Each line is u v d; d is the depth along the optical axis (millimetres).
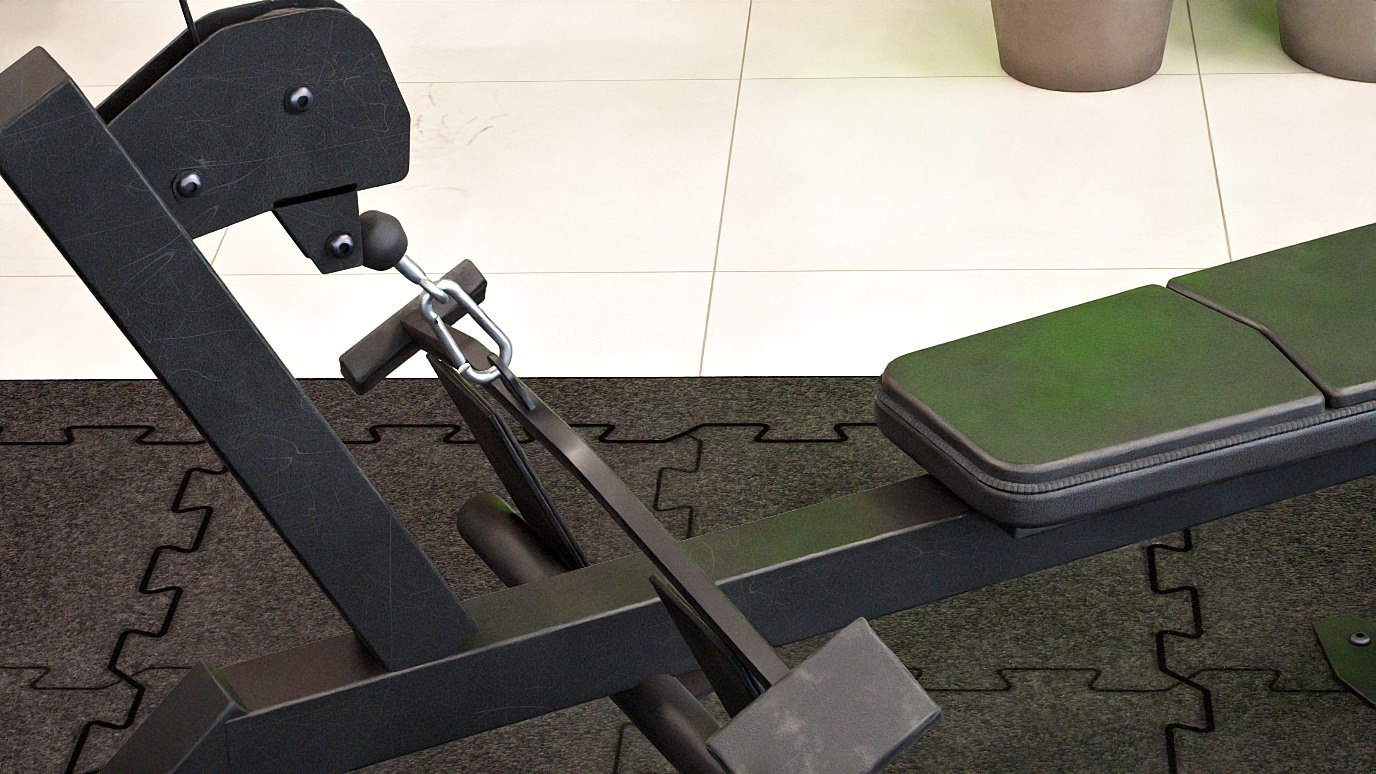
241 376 2480
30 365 4009
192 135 2410
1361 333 2918
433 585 2621
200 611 3502
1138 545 3549
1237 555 3524
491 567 2967
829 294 4096
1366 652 3338
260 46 2407
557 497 3684
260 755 2610
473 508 3001
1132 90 4610
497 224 4307
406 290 4149
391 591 2607
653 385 3905
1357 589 3456
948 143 4477
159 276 2421
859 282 4122
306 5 2445
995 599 3465
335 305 4120
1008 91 4623
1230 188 4320
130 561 3597
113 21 4977
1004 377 2871
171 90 2390
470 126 4586
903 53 4756
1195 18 4831
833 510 2830
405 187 4418
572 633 2693
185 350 2452
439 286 2560
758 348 3977
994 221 4260
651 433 3804
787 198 4344
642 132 4547
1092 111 4553
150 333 2435
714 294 4108
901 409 2859
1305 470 2966
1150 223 4238
